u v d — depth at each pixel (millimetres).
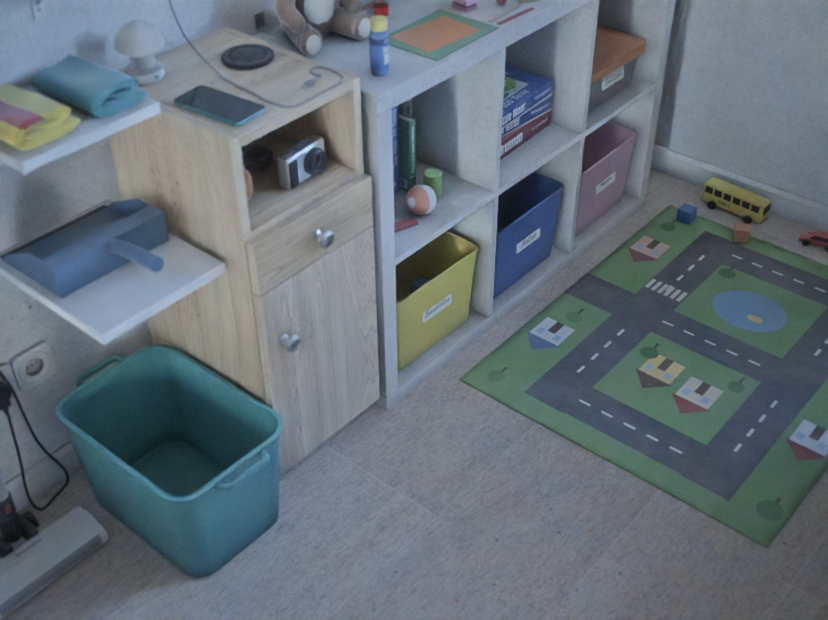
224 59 1865
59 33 1754
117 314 1690
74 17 1764
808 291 2652
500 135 2231
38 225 1875
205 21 1985
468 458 2204
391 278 2120
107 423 2093
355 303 2060
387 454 2214
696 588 1938
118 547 2021
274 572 1972
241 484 1896
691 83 2938
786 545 2017
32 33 1715
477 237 2413
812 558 1992
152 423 2191
